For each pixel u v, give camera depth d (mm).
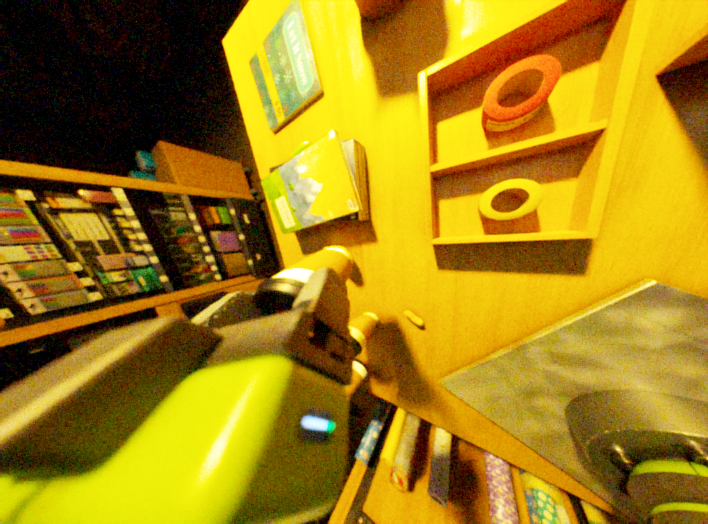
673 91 130
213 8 1193
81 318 848
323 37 240
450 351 300
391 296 326
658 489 142
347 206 255
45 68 1717
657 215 151
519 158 177
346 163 241
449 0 171
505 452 311
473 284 246
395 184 255
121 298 1080
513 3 153
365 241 315
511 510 313
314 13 236
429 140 190
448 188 217
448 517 424
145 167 1190
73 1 1274
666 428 154
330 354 75
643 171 148
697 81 125
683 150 136
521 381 244
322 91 262
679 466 145
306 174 275
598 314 182
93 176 853
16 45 1627
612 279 177
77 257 972
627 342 178
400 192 255
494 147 184
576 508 422
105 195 908
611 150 130
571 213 170
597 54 137
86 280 911
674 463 148
